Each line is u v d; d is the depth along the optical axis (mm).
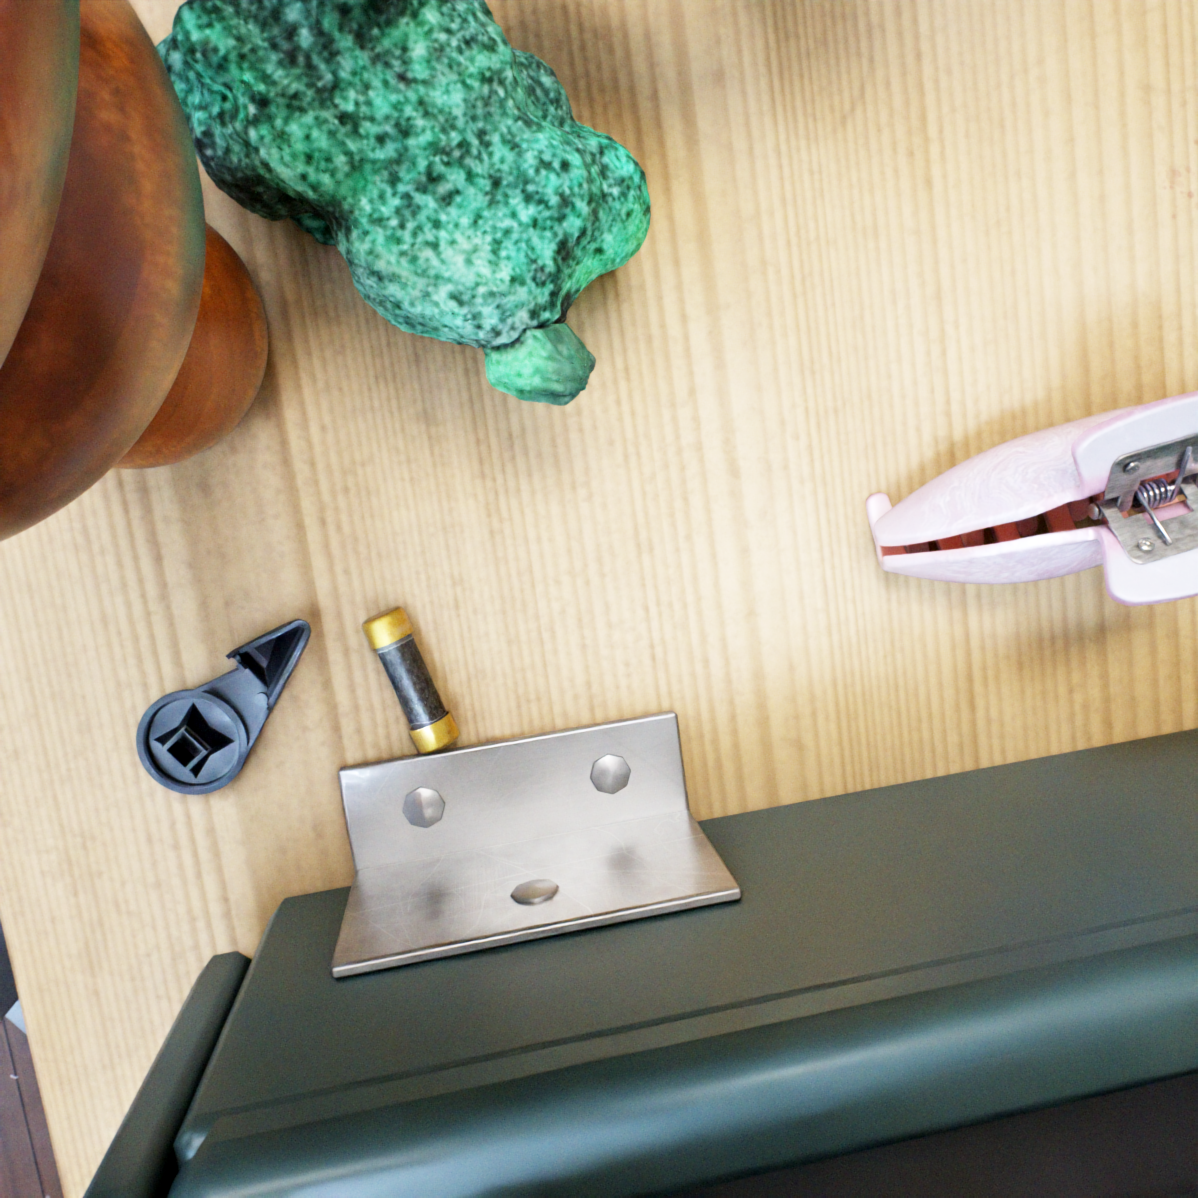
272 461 226
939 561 225
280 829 236
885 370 244
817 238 238
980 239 243
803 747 252
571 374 186
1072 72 242
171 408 184
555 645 240
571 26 225
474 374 230
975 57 238
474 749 237
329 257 223
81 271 88
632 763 243
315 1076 161
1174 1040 159
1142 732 264
